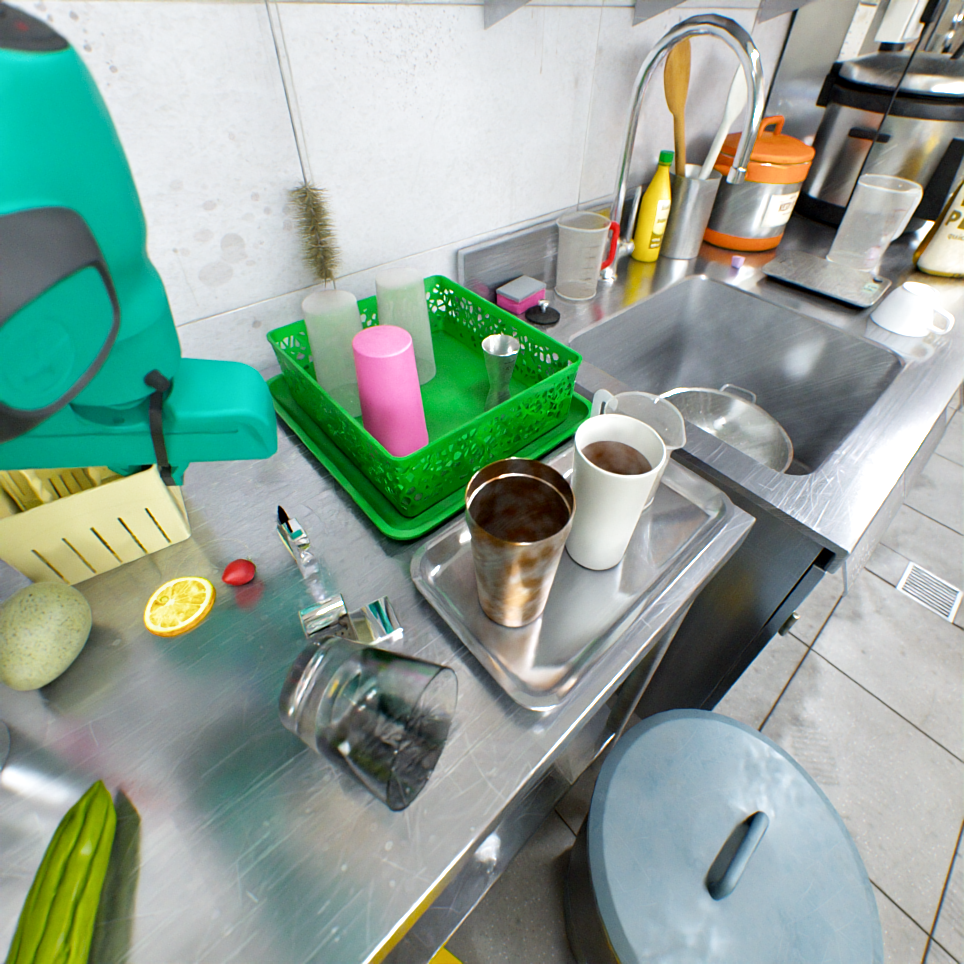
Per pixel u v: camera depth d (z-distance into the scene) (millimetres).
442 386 647
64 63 198
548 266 954
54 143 202
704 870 538
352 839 312
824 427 969
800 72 1281
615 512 395
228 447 401
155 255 540
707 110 1110
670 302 1014
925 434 675
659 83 956
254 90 526
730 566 662
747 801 587
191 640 400
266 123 549
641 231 1022
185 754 342
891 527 1639
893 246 1181
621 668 397
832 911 524
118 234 244
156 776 332
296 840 311
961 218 986
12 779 328
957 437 1990
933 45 1895
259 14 498
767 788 601
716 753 628
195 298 589
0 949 272
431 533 485
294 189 603
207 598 422
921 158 1101
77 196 217
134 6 437
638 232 1030
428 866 304
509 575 351
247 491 515
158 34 456
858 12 1330
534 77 756
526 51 725
